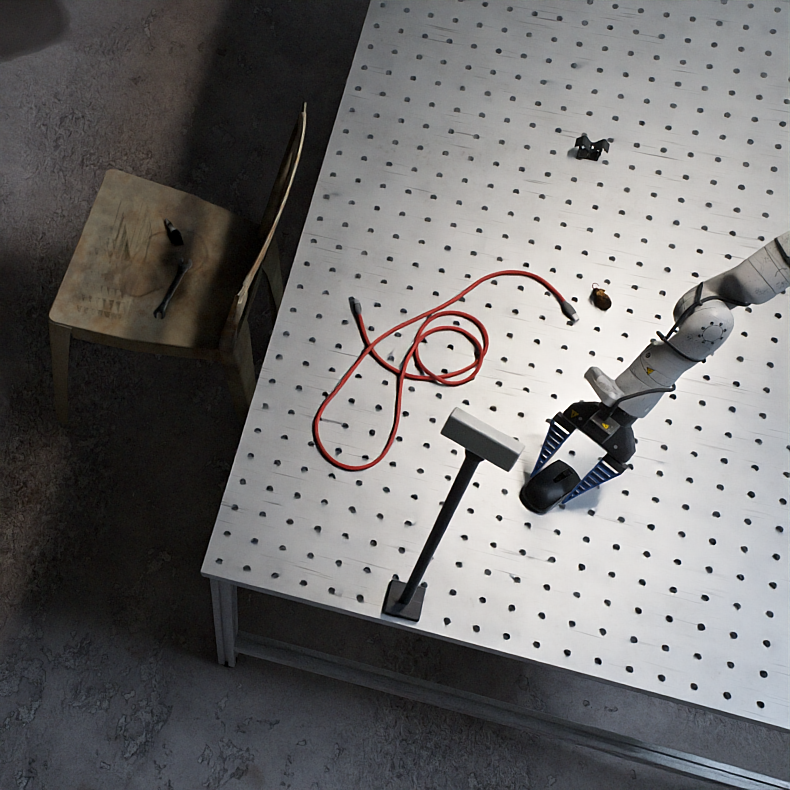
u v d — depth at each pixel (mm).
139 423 2827
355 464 1983
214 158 3113
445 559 1922
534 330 2082
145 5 3288
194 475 2778
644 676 1855
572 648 1870
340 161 2210
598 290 2085
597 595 1903
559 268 2129
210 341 2414
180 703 2576
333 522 1943
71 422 2826
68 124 3144
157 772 2521
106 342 2454
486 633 1876
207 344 2411
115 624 2640
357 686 2595
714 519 1954
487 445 1259
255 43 3249
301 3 3299
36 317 2931
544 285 2116
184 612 2653
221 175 3094
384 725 2564
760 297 1708
